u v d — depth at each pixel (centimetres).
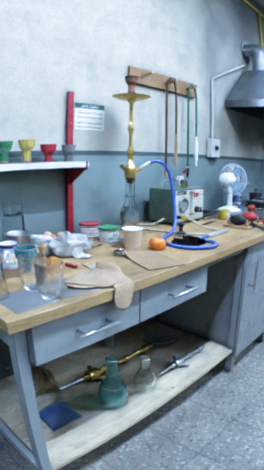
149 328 213.5
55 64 153.9
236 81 281.1
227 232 184.6
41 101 152.7
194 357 179.0
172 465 119.2
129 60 188.3
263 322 209.6
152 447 130.7
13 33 133.6
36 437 92.0
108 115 184.1
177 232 172.6
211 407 157.8
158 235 175.5
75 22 156.4
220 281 190.0
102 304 103.3
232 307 182.6
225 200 288.9
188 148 228.9
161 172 223.2
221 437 135.0
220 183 265.9
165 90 213.5
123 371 165.9
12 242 121.6
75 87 165.2
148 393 147.9
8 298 92.0
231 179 249.8
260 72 272.3
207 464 118.6
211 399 164.5
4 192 147.0
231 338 185.1
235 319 182.1
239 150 297.2
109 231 159.4
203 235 168.2
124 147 196.5
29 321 82.5
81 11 157.3
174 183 232.7
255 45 277.1
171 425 145.5
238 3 273.4
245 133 302.4
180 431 141.0
